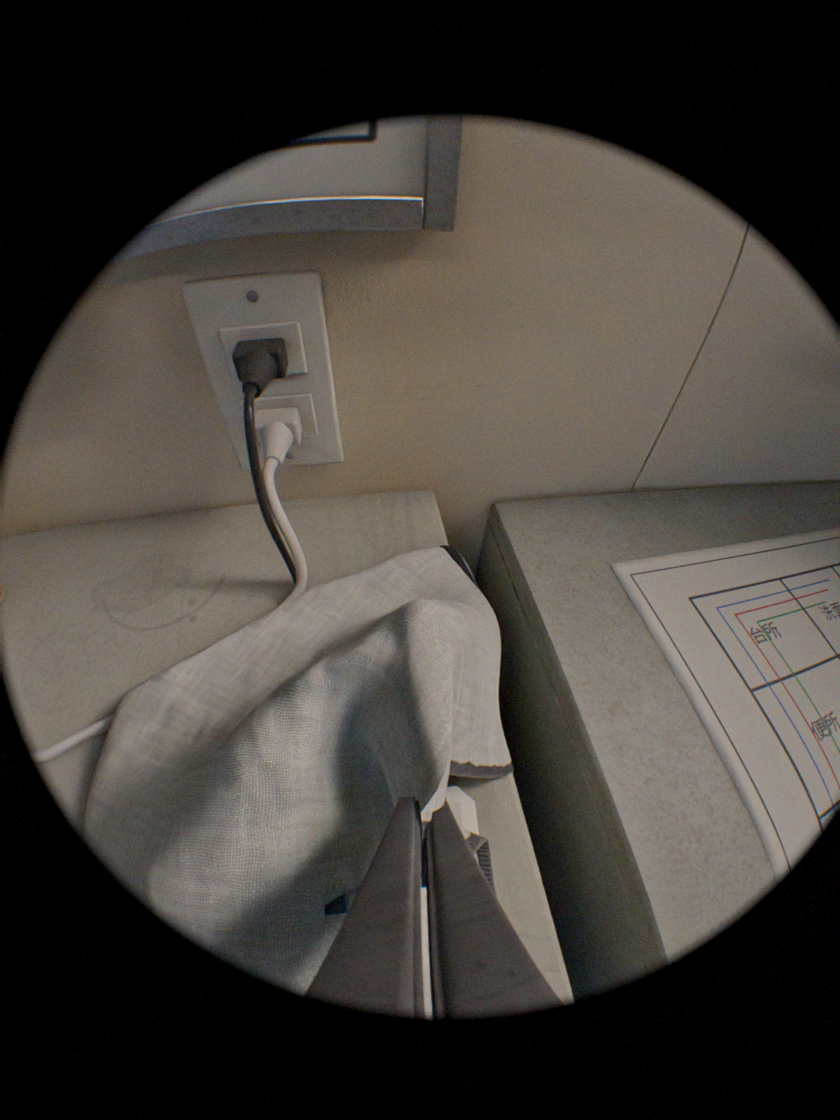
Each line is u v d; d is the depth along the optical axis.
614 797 0.194
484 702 0.153
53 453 0.221
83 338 0.177
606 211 0.185
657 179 0.171
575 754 0.228
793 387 0.301
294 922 0.080
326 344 0.211
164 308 0.181
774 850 0.174
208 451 0.251
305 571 0.224
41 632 0.204
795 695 0.235
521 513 0.329
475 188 0.170
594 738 0.214
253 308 0.188
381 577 0.234
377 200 0.155
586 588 0.282
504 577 0.322
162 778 0.131
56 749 0.159
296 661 0.188
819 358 0.279
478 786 0.177
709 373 0.279
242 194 0.142
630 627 0.263
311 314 0.197
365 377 0.237
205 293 0.176
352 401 0.247
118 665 0.198
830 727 0.221
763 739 0.216
